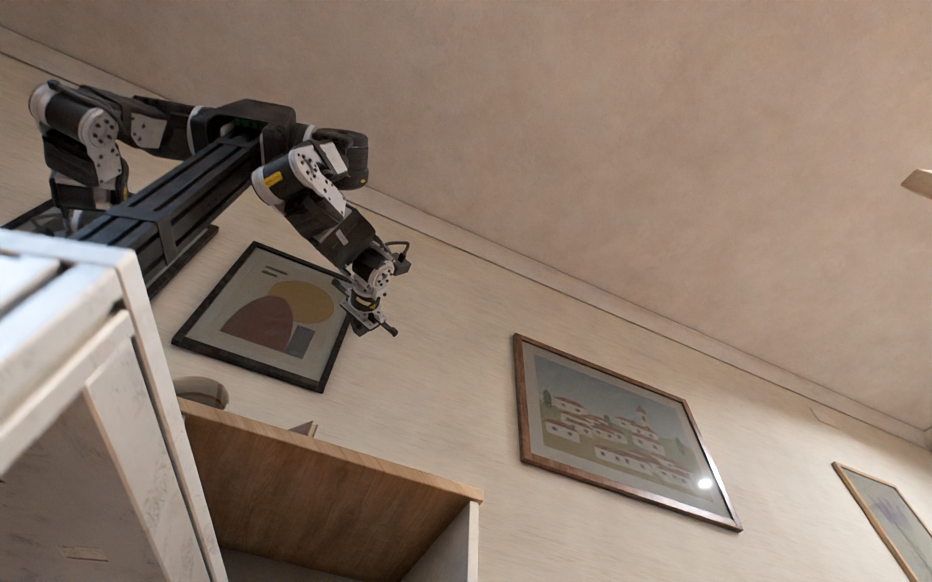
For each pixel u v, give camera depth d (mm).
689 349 2740
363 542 947
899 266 2494
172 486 311
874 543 2084
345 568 1014
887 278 2539
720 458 2052
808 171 2217
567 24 1902
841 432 2806
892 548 2086
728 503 1806
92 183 715
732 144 2156
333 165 795
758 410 2548
